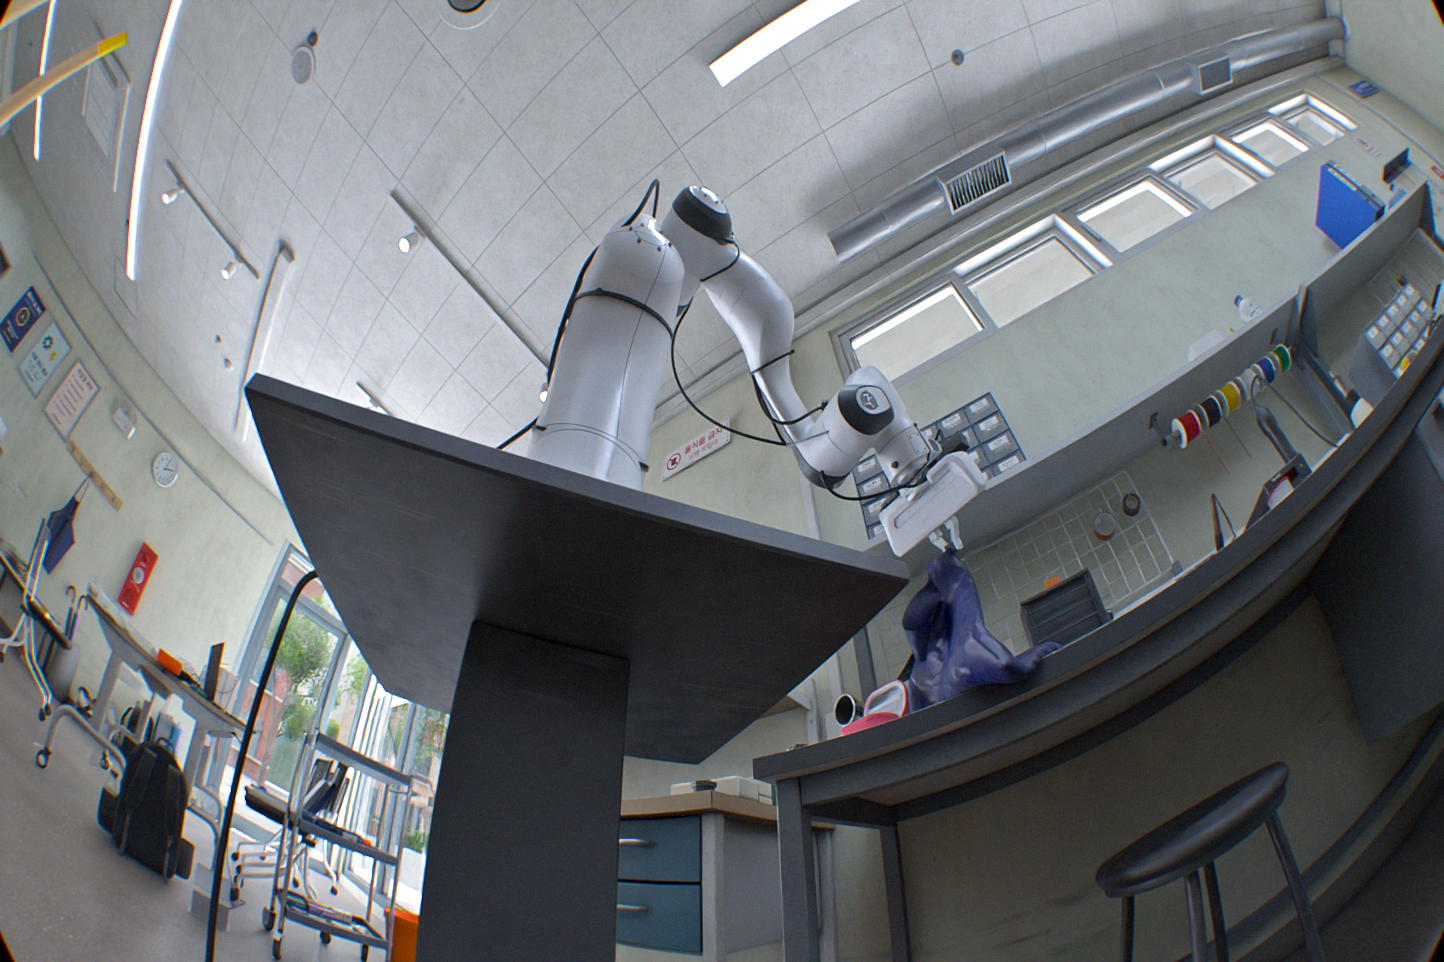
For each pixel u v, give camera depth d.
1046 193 1.712
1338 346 0.519
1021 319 1.519
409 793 1.416
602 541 0.193
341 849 2.630
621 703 0.250
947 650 0.623
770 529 0.205
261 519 3.065
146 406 1.977
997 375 1.479
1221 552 0.354
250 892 0.964
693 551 0.199
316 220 1.786
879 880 0.921
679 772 1.438
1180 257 1.118
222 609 2.445
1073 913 0.600
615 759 0.229
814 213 2.056
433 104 1.561
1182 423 0.794
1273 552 0.310
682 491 2.235
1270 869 0.296
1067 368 1.299
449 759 0.191
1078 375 1.259
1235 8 0.734
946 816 0.918
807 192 1.989
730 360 2.500
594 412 0.370
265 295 1.991
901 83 1.618
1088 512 1.055
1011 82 1.527
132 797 0.447
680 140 1.824
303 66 1.213
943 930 0.760
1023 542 1.152
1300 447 0.601
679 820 0.742
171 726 1.490
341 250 1.939
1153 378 1.058
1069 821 0.725
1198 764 0.567
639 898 0.688
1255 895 0.295
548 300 2.315
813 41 1.528
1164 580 0.823
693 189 0.695
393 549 0.199
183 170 1.231
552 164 1.849
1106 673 0.431
